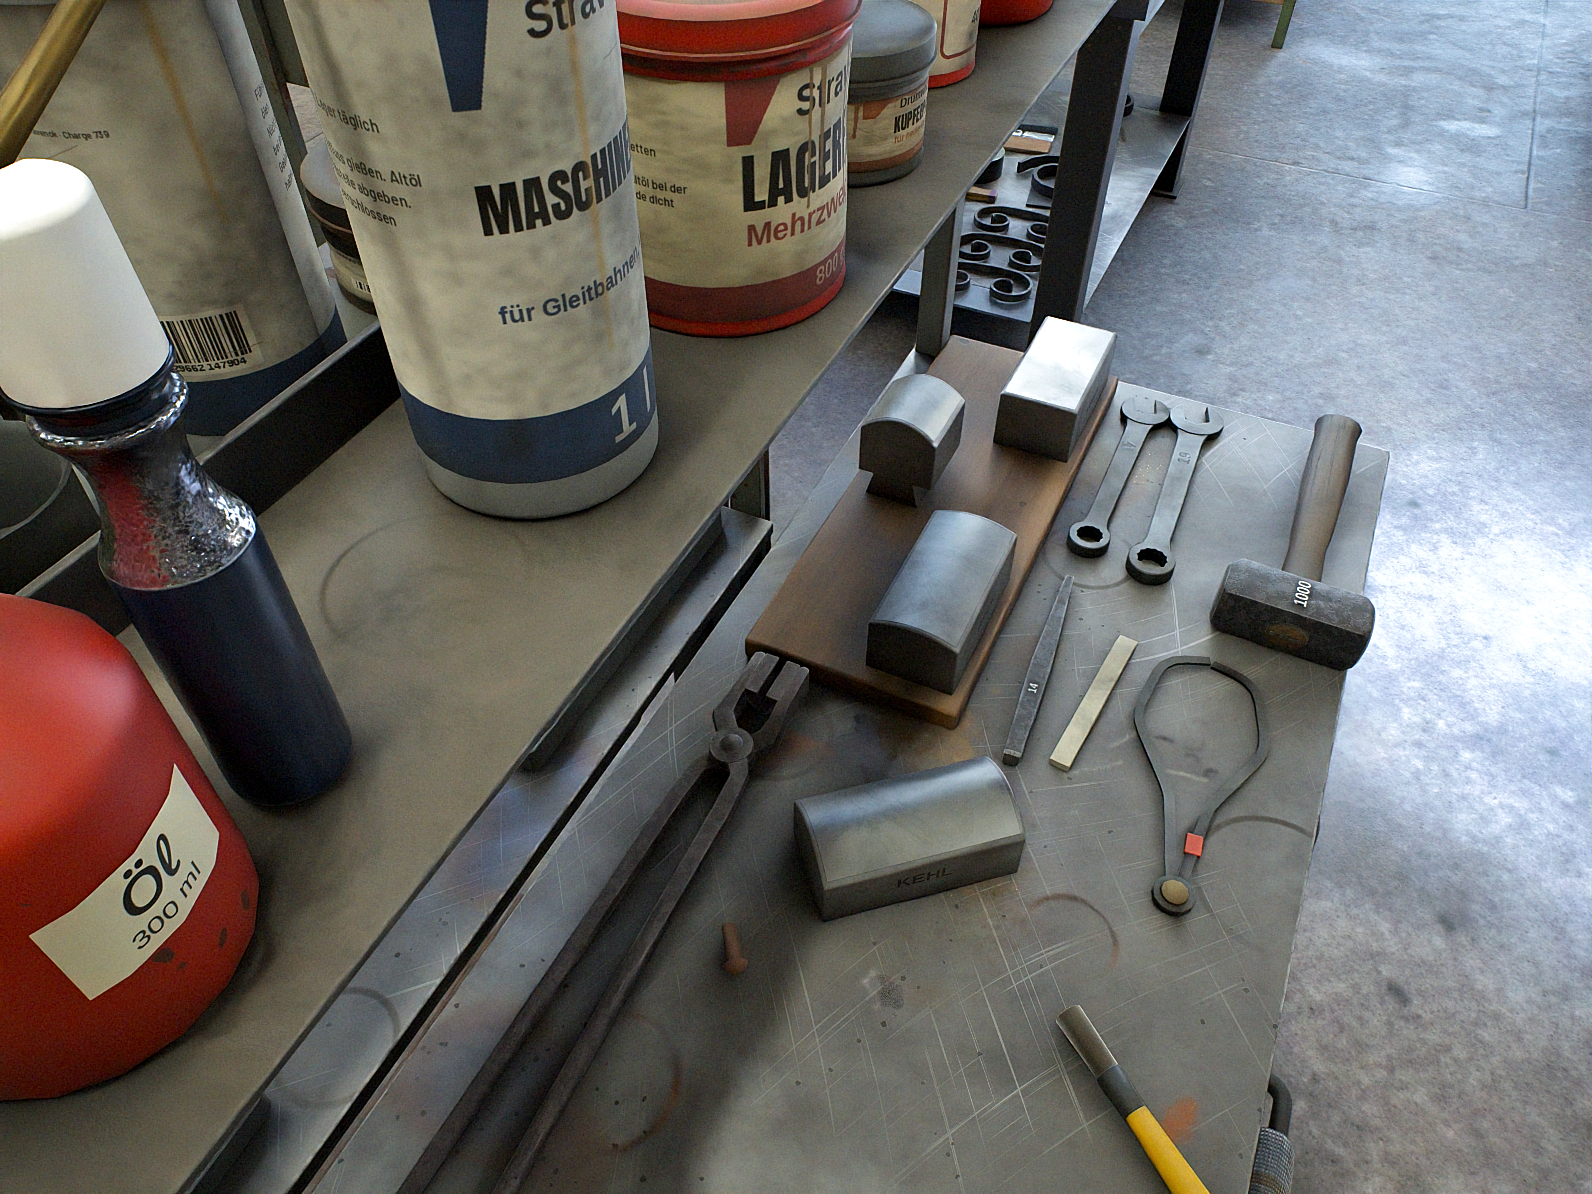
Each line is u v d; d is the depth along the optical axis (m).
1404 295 2.703
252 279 0.410
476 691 0.329
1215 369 2.499
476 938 0.662
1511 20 3.852
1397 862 1.668
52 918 0.216
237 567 0.249
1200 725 0.751
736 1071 0.596
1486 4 3.950
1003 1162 0.566
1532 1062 1.472
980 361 0.998
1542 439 2.337
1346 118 3.348
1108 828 0.697
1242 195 3.033
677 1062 0.599
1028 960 0.638
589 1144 0.571
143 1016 0.246
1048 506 0.870
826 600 0.801
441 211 0.299
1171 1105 0.585
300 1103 0.594
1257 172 3.121
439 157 0.288
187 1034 0.261
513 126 0.287
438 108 0.280
